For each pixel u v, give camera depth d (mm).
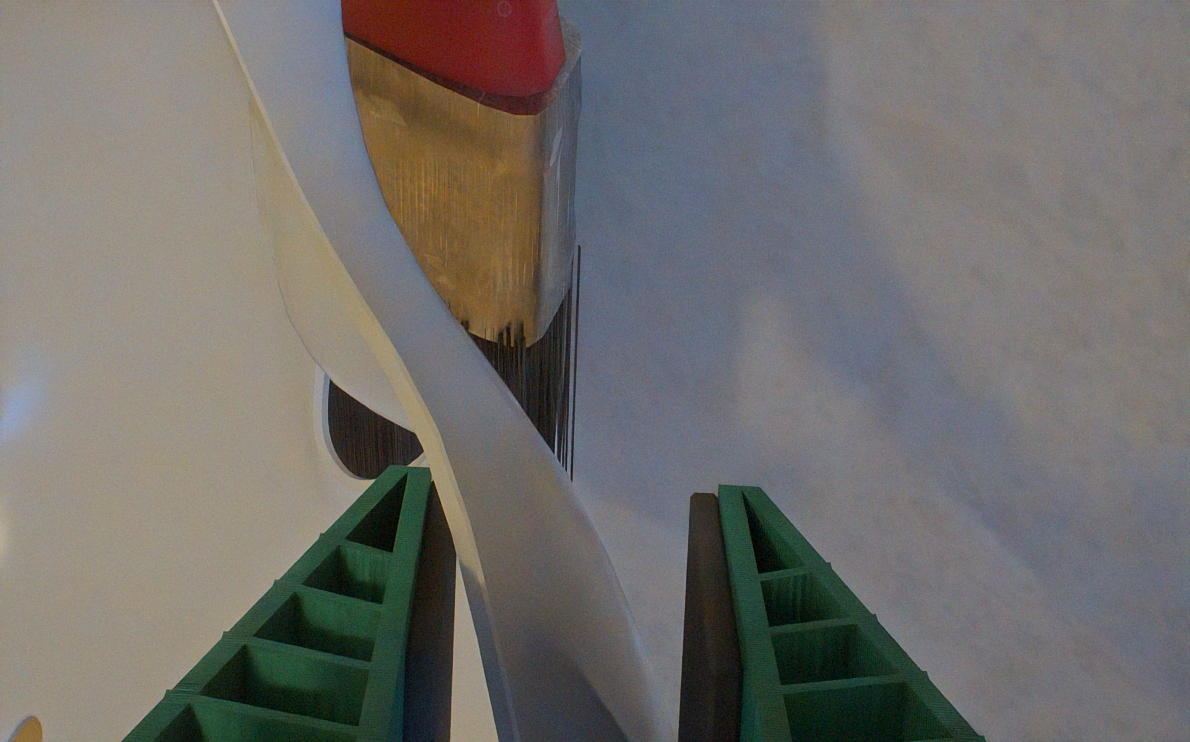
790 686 162
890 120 362
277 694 163
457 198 345
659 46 375
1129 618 397
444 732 189
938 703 161
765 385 405
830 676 173
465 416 195
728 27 367
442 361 199
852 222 377
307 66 209
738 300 397
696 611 187
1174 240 351
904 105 360
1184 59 333
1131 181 349
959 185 363
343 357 227
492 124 333
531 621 188
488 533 188
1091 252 359
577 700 189
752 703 162
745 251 390
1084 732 417
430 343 200
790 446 411
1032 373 377
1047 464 386
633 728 199
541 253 350
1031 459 387
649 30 374
